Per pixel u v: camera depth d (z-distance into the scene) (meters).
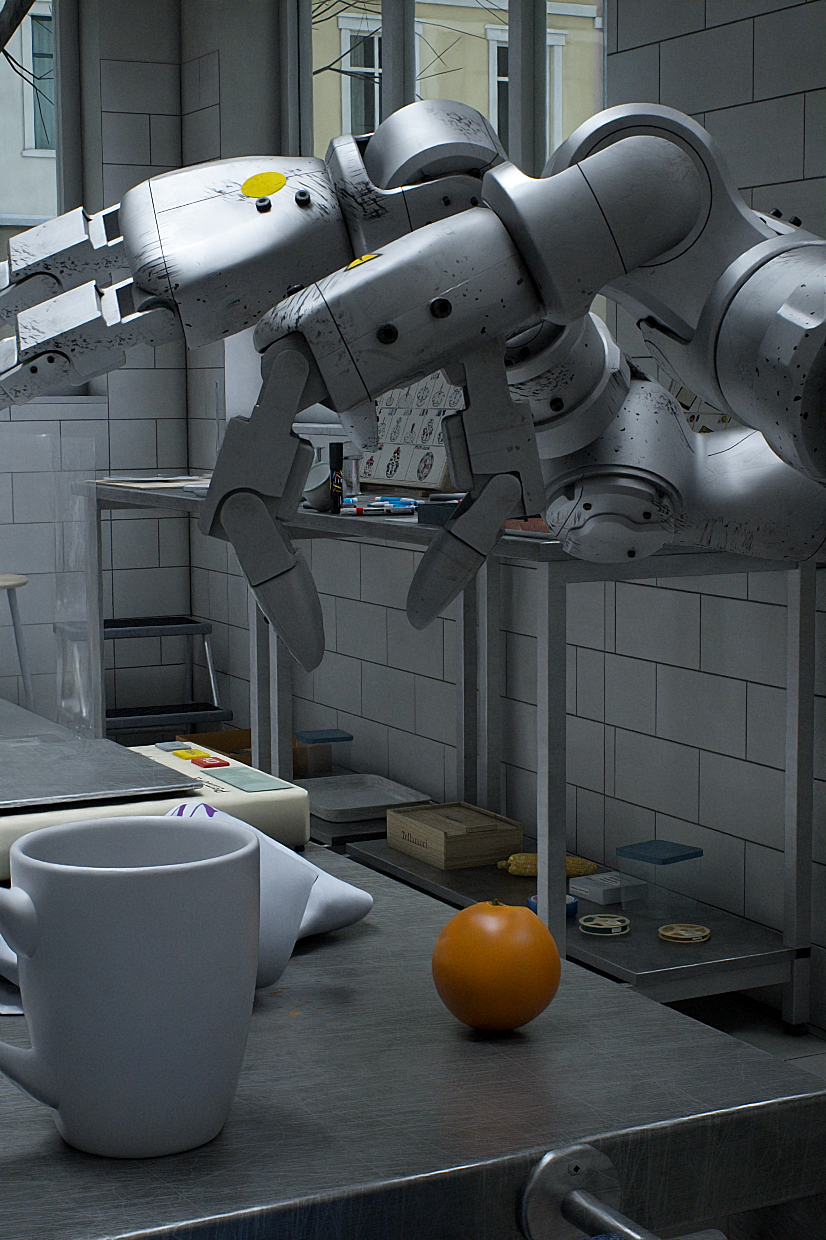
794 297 0.585
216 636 6.235
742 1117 0.740
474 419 0.650
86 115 6.248
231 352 6.068
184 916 0.675
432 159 0.795
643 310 0.653
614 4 4.134
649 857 3.866
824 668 3.666
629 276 0.638
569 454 0.931
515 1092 0.757
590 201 0.628
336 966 0.922
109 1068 0.681
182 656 6.412
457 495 4.514
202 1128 0.701
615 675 4.275
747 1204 0.744
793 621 3.626
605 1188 0.710
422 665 5.044
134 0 6.145
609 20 4.153
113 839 0.746
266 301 0.798
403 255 0.620
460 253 0.627
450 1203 0.687
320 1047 0.810
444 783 4.982
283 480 0.620
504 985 0.806
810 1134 0.754
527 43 4.840
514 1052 0.802
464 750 4.739
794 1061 3.561
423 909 1.021
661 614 4.112
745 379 0.607
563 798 3.426
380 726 5.271
